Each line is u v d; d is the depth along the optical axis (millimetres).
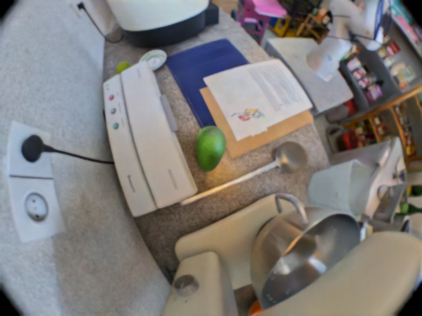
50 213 102
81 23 235
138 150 273
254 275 152
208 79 372
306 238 245
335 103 461
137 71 304
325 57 385
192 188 264
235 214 297
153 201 262
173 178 263
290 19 1063
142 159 269
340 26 228
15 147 66
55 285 51
